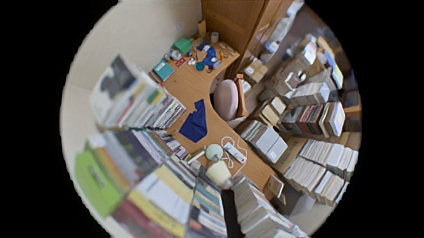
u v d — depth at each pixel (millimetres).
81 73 311
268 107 1241
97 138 226
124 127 597
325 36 1739
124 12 280
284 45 1734
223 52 915
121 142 325
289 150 928
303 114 842
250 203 459
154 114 501
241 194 600
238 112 917
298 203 776
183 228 227
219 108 970
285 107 1305
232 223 539
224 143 895
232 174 885
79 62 252
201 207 394
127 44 497
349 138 414
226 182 430
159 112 542
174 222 229
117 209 158
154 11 429
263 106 1347
